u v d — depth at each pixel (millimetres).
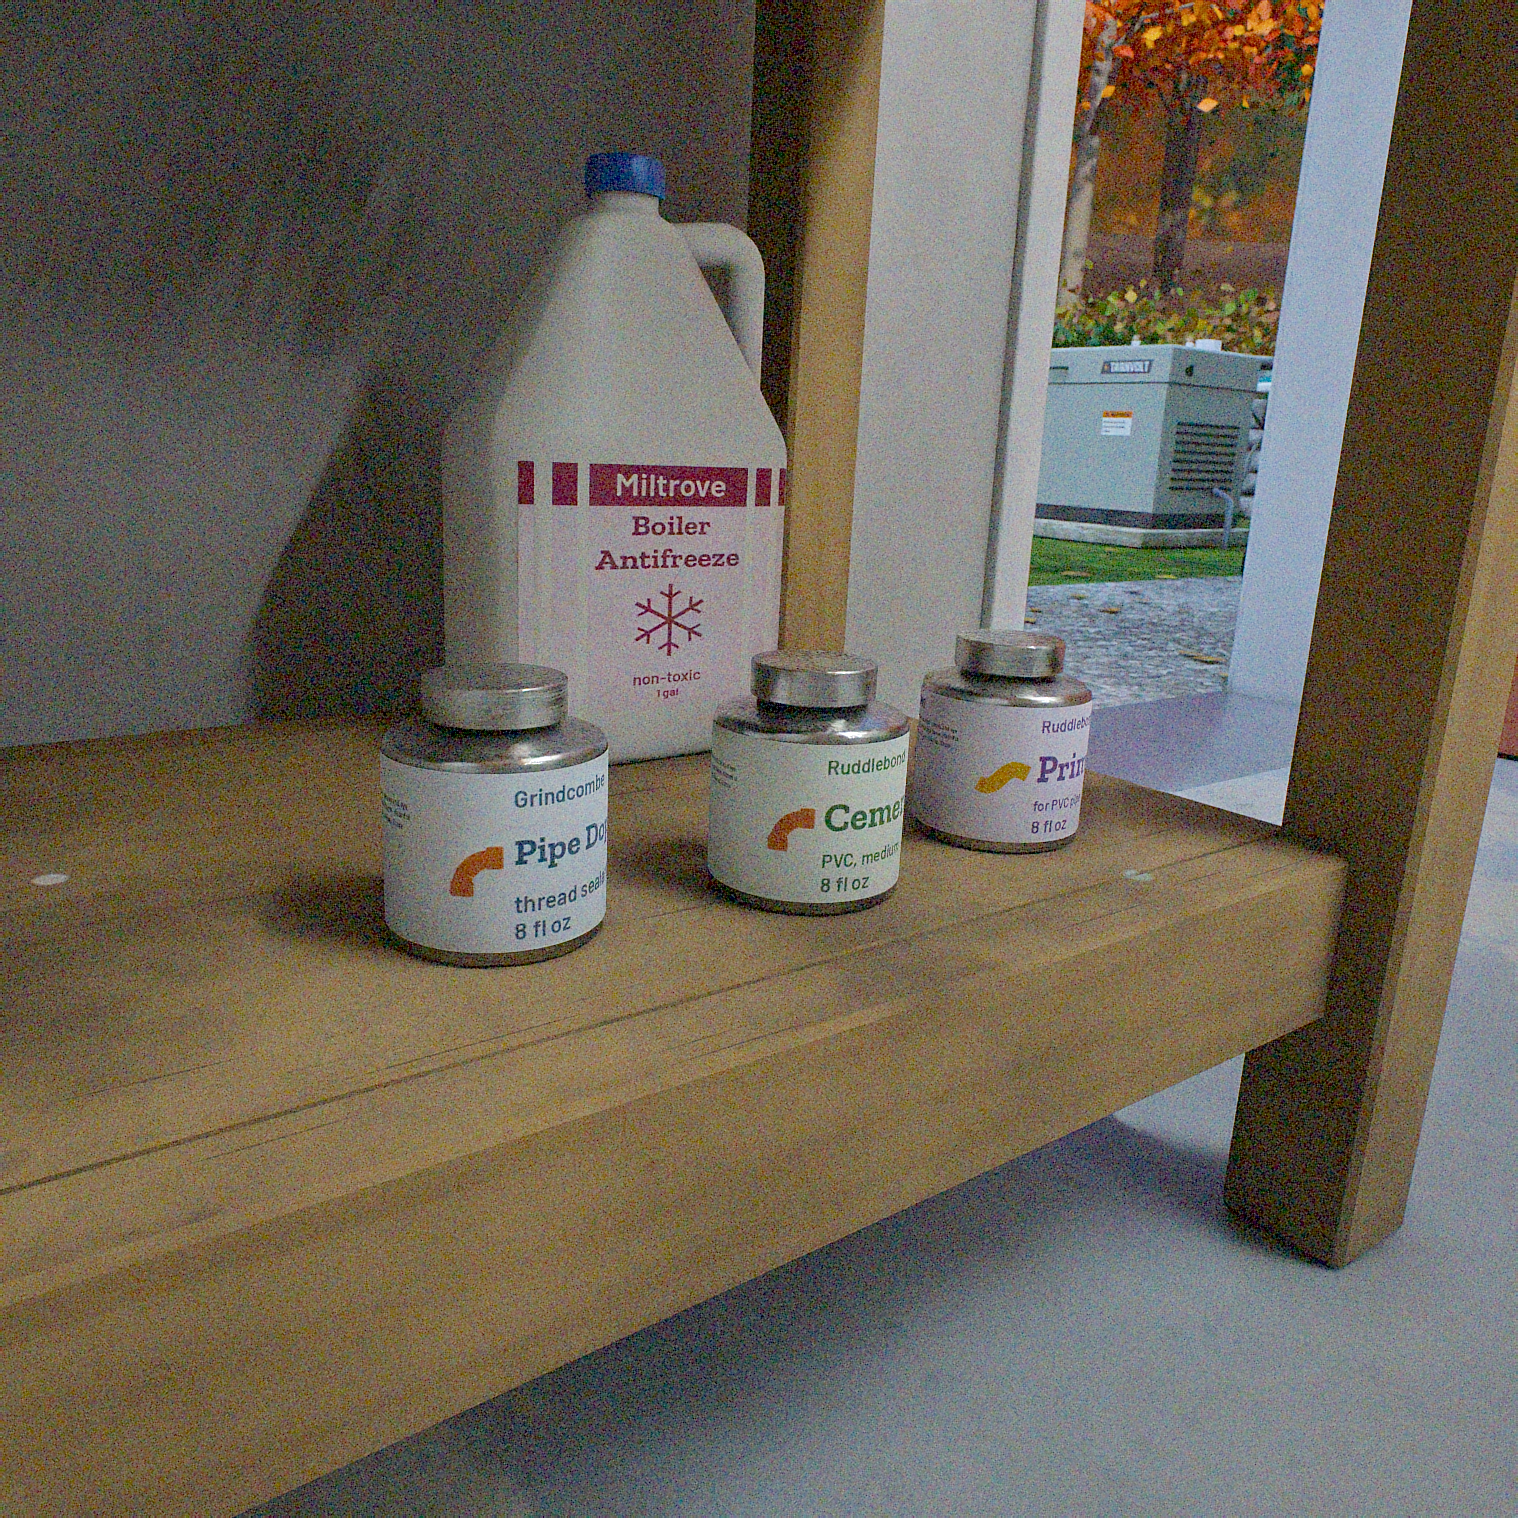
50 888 437
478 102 762
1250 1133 599
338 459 760
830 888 441
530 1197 310
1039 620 2749
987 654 517
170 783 567
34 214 639
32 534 671
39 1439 249
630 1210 331
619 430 587
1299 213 1804
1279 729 1709
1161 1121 697
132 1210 264
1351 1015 551
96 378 673
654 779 611
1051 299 1087
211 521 724
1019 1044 421
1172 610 3040
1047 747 511
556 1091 320
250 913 424
